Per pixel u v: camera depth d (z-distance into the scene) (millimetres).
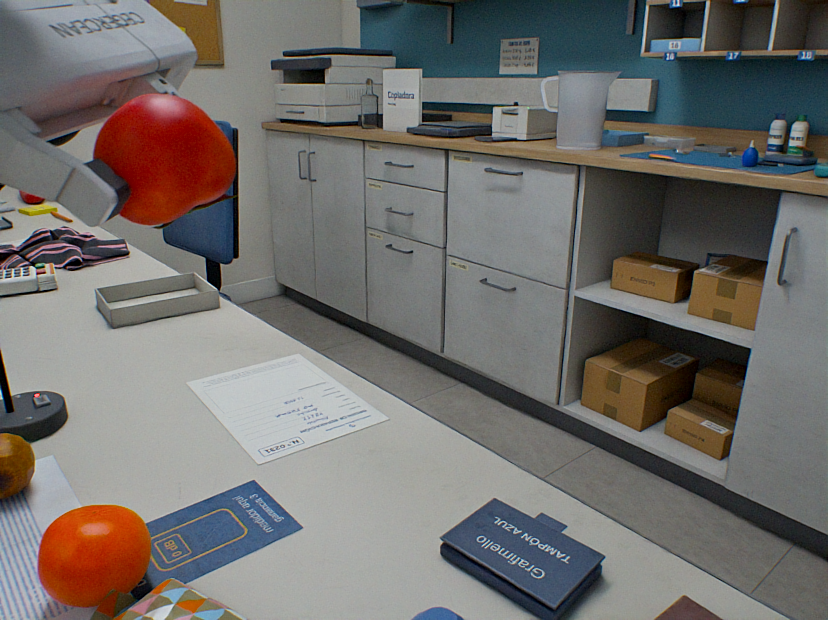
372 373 2518
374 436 641
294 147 2918
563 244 1877
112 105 302
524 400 2218
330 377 766
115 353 832
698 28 1907
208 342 868
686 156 1692
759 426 1537
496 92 2516
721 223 1982
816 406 1425
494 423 2152
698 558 1533
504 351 2160
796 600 1400
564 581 430
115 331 905
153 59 300
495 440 2050
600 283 1967
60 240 1232
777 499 1539
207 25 2818
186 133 248
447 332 2367
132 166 242
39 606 425
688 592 442
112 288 1010
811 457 1456
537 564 446
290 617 422
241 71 2988
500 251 2076
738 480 1608
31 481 561
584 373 2009
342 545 489
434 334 2429
